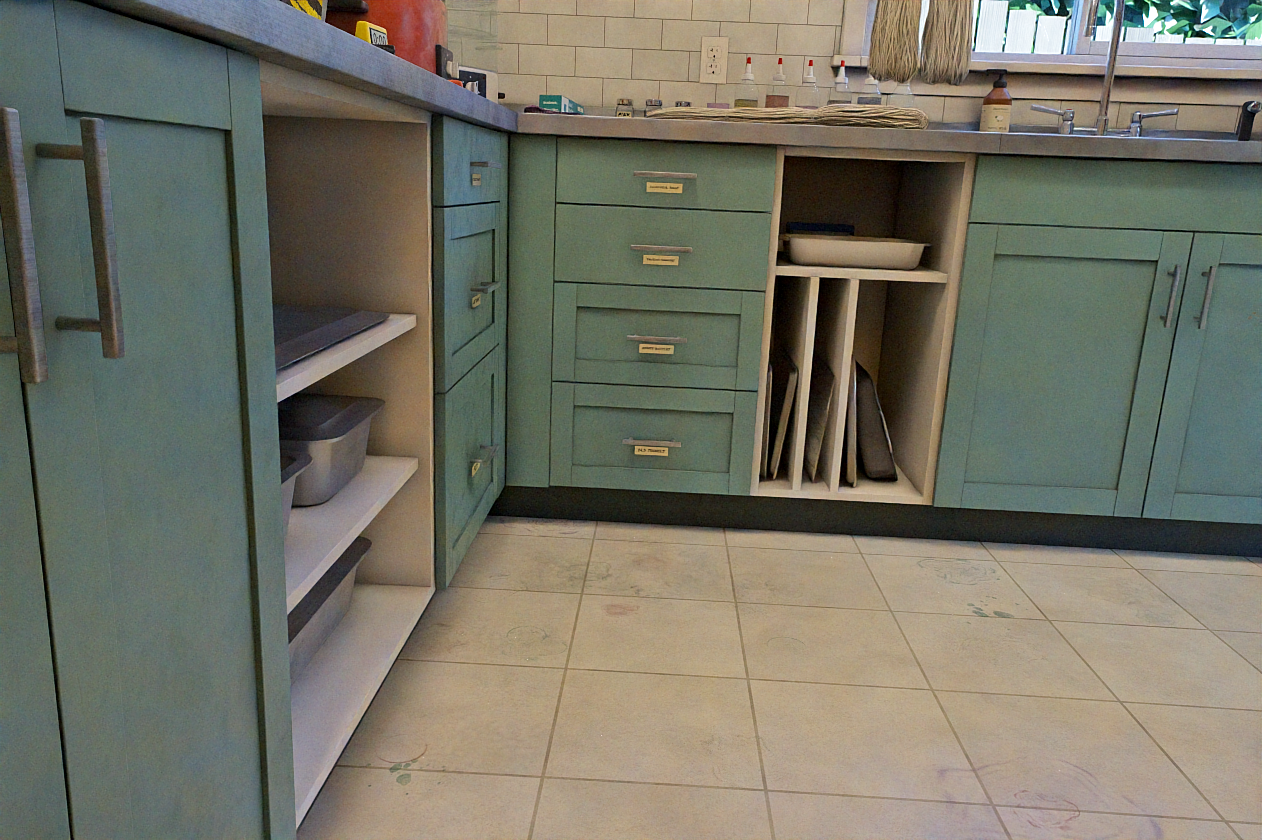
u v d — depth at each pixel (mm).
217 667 788
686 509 2280
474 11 2537
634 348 2126
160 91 647
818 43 2528
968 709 1529
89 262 586
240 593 824
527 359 2134
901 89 2543
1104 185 2004
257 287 812
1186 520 2245
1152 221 2018
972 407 2126
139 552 659
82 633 589
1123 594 2009
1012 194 2014
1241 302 2058
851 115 2109
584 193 2042
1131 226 2022
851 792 1304
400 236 1465
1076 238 2032
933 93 2543
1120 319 2075
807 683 1585
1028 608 1917
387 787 1271
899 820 1252
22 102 512
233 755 829
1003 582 2041
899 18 2077
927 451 2185
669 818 1233
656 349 2117
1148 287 2057
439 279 1499
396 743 1369
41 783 558
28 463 530
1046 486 2168
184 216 697
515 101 2588
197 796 766
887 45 2080
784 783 1317
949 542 2261
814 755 1385
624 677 1577
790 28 2521
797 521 2278
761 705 1511
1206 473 2151
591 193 2042
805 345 2125
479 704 1478
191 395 720
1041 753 1419
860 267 2160
